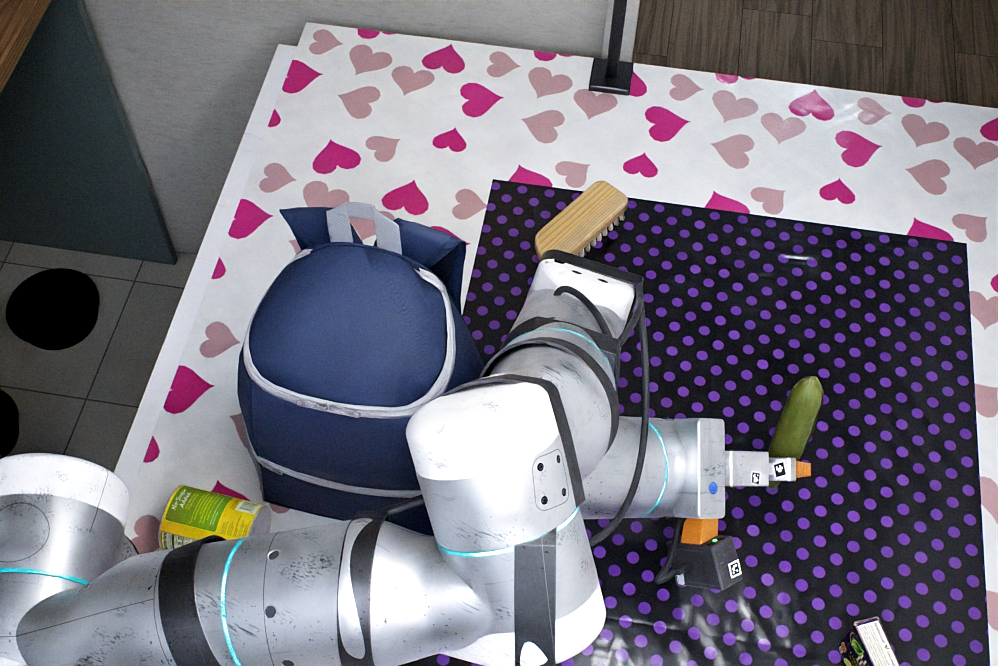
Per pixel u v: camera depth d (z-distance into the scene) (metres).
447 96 1.726
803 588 1.318
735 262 1.562
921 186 1.635
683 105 1.717
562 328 0.964
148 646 0.809
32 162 2.394
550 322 0.980
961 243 1.580
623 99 1.723
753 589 1.317
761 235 1.587
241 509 1.291
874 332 1.503
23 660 0.837
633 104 1.718
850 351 1.487
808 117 1.705
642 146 1.674
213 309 1.521
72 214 2.526
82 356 2.495
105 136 2.282
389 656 0.784
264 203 1.616
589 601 0.785
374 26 1.973
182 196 2.468
